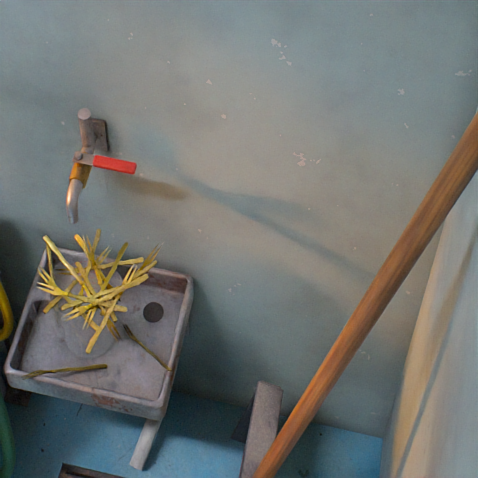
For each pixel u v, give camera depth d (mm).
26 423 2079
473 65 1269
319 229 1595
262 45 1323
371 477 2033
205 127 1471
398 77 1313
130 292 1785
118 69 1419
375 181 1478
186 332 1920
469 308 1114
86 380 1685
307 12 1264
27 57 1442
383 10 1235
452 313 1256
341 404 2011
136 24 1345
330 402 2015
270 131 1446
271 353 1921
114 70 1422
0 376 2022
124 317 1756
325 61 1320
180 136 1499
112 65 1415
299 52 1318
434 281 1531
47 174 1645
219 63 1366
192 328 1915
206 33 1329
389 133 1395
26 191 1695
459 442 1040
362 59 1303
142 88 1438
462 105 1325
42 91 1491
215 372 2027
